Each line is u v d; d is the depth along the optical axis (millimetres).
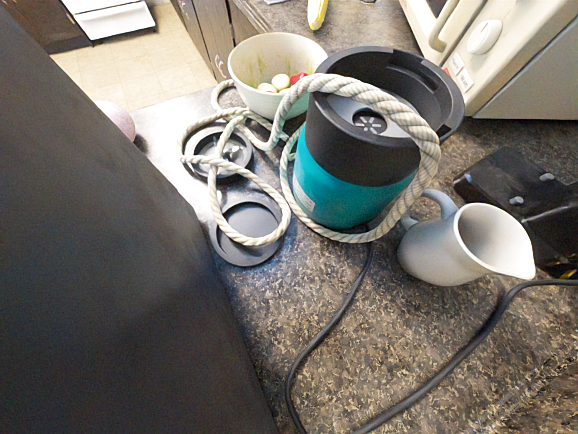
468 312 235
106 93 1700
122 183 112
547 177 268
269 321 228
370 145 133
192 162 277
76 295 58
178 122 348
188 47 1984
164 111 358
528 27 231
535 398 198
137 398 61
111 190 98
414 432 192
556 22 219
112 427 51
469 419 196
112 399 54
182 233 171
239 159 312
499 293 244
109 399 53
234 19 709
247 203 281
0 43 74
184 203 223
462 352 215
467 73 304
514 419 191
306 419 195
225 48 968
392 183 175
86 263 66
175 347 90
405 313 233
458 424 195
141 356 70
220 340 144
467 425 195
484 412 199
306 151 194
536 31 226
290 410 193
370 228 275
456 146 336
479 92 292
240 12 638
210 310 152
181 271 134
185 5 1414
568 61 253
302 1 527
